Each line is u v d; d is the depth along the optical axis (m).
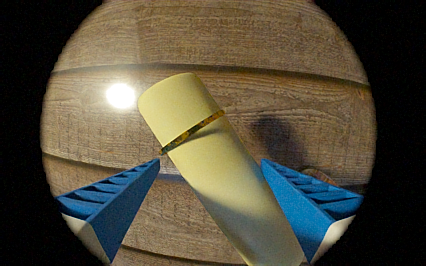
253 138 0.226
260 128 0.224
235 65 0.221
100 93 0.242
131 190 0.078
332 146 0.217
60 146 0.257
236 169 0.104
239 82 0.223
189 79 0.109
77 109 0.248
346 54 0.204
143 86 0.235
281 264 0.100
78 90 0.246
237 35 0.218
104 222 0.054
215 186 0.098
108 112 0.243
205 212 0.240
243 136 0.227
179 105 0.100
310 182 0.082
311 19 0.206
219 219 0.101
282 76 0.217
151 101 0.098
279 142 0.223
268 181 0.108
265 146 0.225
